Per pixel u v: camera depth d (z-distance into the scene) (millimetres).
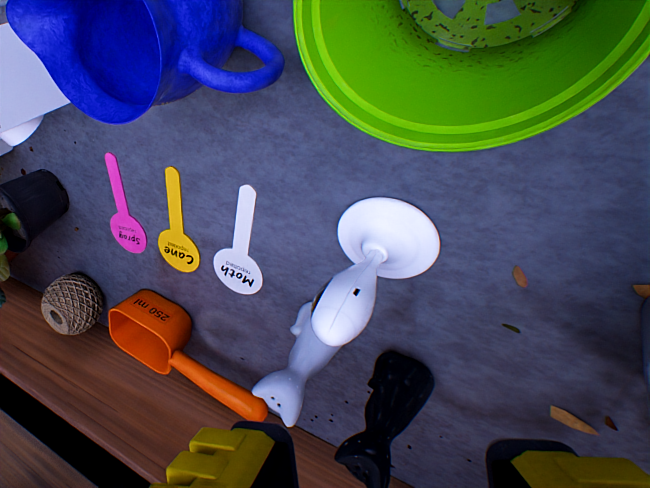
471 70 239
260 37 303
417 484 452
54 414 727
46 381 619
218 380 487
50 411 730
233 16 293
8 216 509
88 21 328
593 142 249
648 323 251
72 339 678
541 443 83
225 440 98
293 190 379
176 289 543
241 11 308
